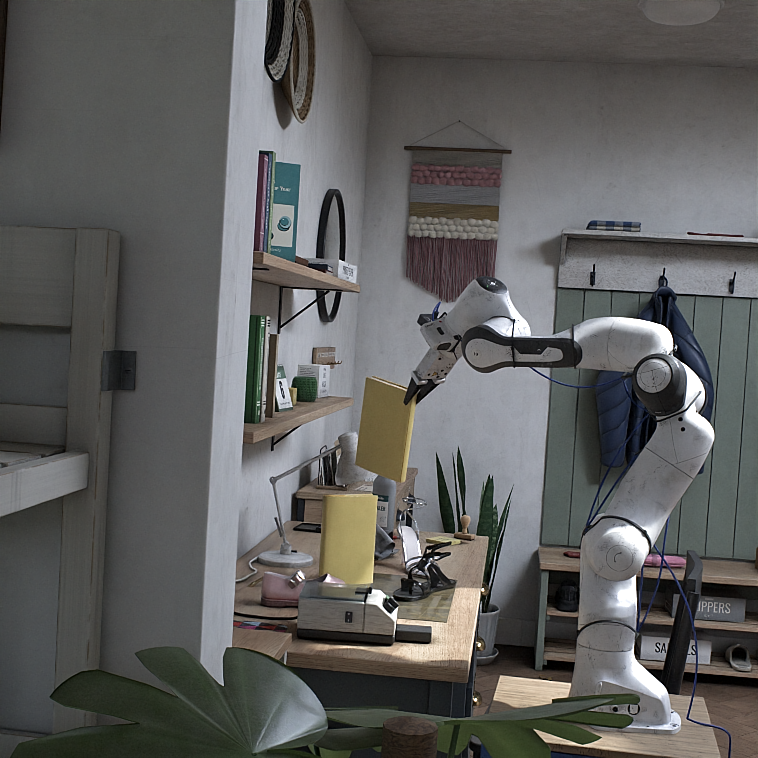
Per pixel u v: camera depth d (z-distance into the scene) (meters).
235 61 1.163
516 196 5.113
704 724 2.191
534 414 5.132
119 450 1.178
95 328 1.122
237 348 1.249
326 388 3.630
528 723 1.091
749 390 4.997
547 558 4.849
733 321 4.997
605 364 2.299
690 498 5.042
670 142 5.023
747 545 5.018
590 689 2.168
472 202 5.120
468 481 5.178
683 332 4.850
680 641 2.484
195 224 1.161
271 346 2.672
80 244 1.121
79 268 1.122
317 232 4.078
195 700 0.923
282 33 3.107
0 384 1.192
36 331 1.185
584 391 5.086
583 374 5.084
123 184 1.169
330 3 4.042
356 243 5.041
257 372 2.483
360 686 2.264
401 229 5.181
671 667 2.496
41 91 1.177
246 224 1.253
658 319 4.876
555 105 5.080
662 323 4.960
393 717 0.921
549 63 5.078
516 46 4.854
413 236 5.176
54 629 1.192
